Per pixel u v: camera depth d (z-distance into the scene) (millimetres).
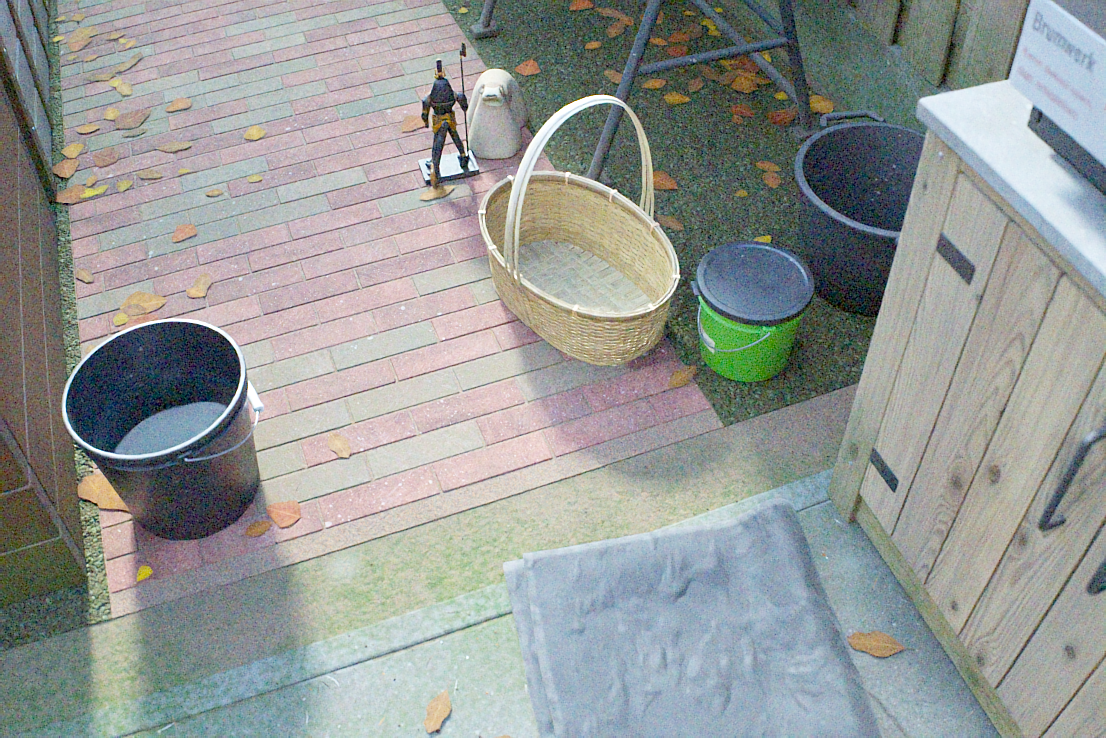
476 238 2210
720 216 2248
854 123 2063
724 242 2190
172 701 1513
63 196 2348
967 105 1183
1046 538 1211
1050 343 1118
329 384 1938
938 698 1491
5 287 1641
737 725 1460
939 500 1420
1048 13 1002
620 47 2730
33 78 2435
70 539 1617
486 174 2360
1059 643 1231
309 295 2101
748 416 1870
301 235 2229
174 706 1507
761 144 2426
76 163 2434
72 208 2320
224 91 2630
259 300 2098
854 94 2477
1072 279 1067
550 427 1863
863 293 1980
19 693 1521
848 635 1568
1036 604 1260
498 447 1831
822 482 1766
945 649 1526
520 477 1790
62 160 2453
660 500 1754
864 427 1570
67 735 1472
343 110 2551
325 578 1662
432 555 1689
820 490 1754
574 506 1750
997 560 1321
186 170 2398
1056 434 1147
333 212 2279
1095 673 1174
